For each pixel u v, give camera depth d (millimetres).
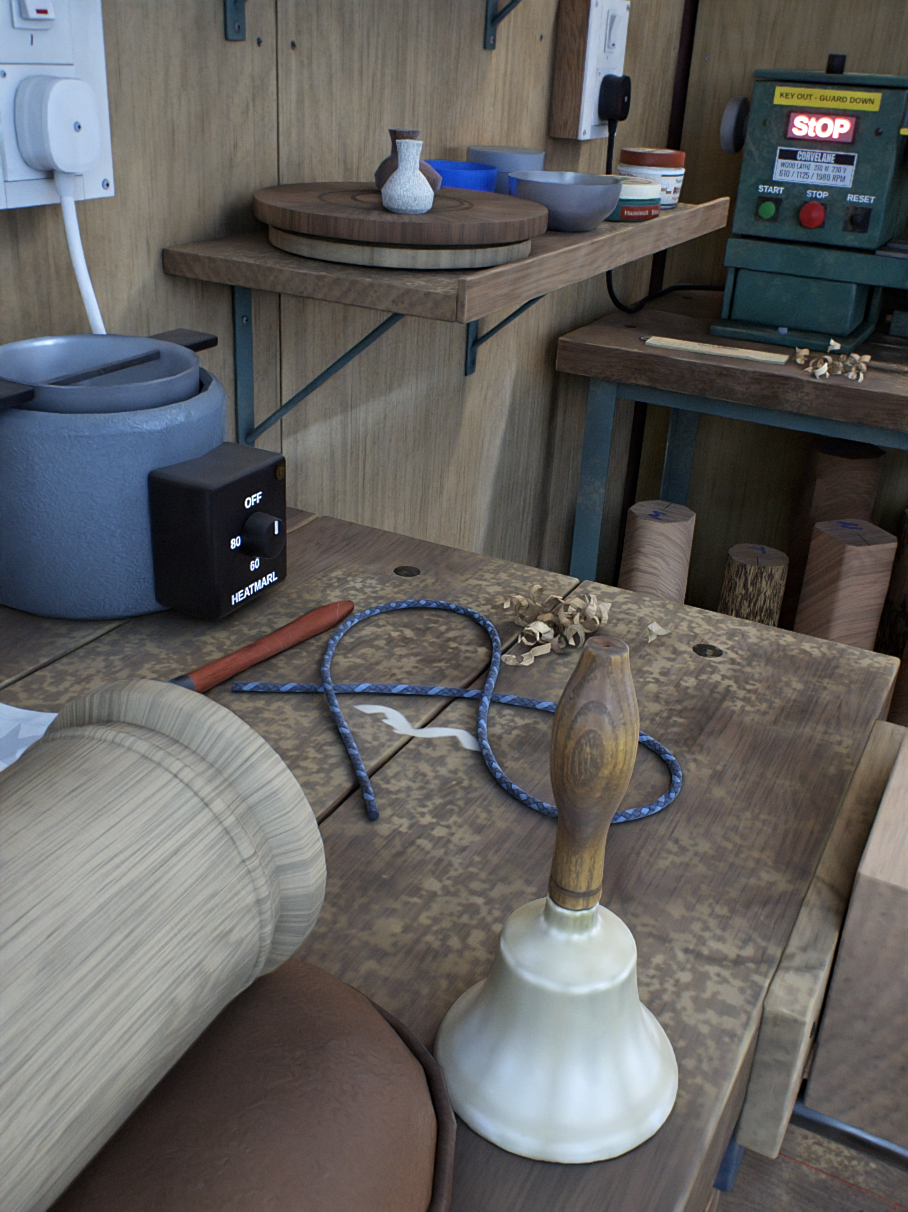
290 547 798
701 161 1925
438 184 1022
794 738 612
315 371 1177
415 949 456
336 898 480
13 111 726
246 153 1004
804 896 499
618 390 1623
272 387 1118
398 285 856
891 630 1847
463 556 801
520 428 1679
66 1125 262
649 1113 384
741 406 1554
